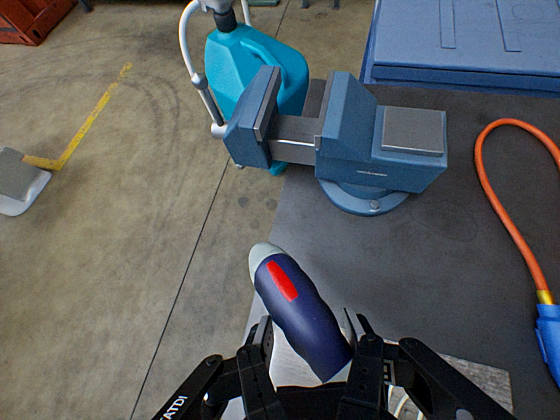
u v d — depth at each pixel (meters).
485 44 0.507
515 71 0.475
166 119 1.777
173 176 1.561
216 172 1.542
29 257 1.420
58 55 2.251
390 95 0.492
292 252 0.379
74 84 2.050
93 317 1.244
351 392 0.085
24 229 1.503
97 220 1.479
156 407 1.060
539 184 0.386
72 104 1.946
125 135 1.750
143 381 1.106
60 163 1.698
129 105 1.877
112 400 1.087
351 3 2.151
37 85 2.093
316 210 0.404
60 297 1.304
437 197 0.393
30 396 1.124
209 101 0.334
